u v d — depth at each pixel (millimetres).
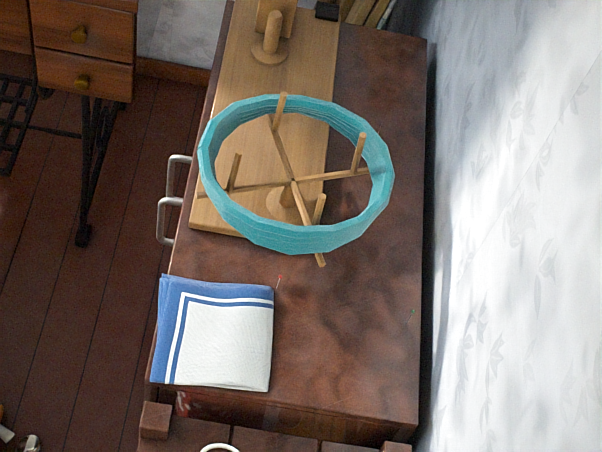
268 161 1281
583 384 701
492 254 997
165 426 1065
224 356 1101
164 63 2333
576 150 802
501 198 1001
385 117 1387
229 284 1171
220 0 2153
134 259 2054
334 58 1418
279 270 1200
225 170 1259
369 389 1124
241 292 1151
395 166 1335
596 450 659
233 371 1093
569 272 769
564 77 867
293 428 1160
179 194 2176
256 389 1098
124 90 1621
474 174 1132
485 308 988
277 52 1395
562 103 860
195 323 1130
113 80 1602
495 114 1085
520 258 901
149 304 1996
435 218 1303
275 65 1389
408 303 1204
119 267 2036
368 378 1132
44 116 2242
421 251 1256
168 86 2364
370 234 1258
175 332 1119
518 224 926
